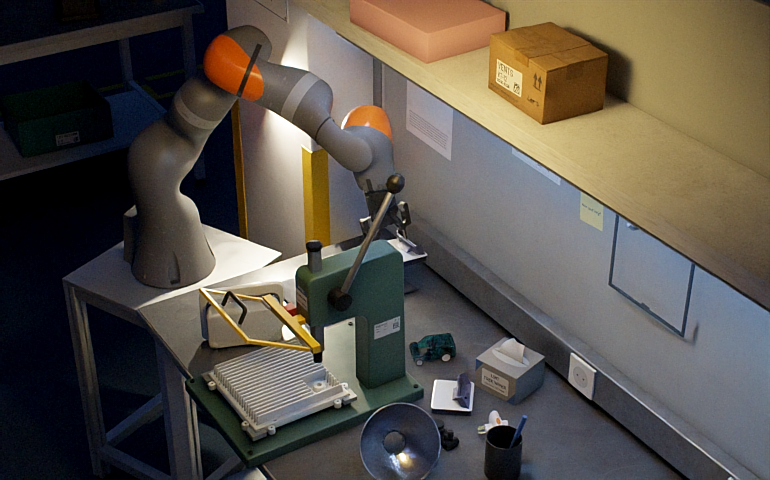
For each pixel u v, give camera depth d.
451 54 2.749
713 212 2.180
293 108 3.091
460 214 3.245
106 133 5.469
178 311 3.256
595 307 2.854
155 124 3.395
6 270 4.974
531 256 3.018
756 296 2.008
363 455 2.691
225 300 2.664
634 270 2.695
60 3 4.907
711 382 2.582
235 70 3.069
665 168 2.317
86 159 5.779
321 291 2.712
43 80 6.524
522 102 2.510
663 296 2.636
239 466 3.826
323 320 2.754
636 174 2.296
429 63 2.722
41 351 4.519
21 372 4.413
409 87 3.282
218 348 3.114
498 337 3.167
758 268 2.027
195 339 3.152
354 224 3.694
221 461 4.023
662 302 2.644
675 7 2.365
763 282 1.985
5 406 4.252
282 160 3.672
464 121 3.103
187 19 5.174
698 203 2.206
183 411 3.412
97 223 5.289
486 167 3.077
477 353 3.109
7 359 4.477
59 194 5.499
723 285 2.468
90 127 5.417
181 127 3.281
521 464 2.762
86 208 5.396
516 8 2.790
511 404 2.940
